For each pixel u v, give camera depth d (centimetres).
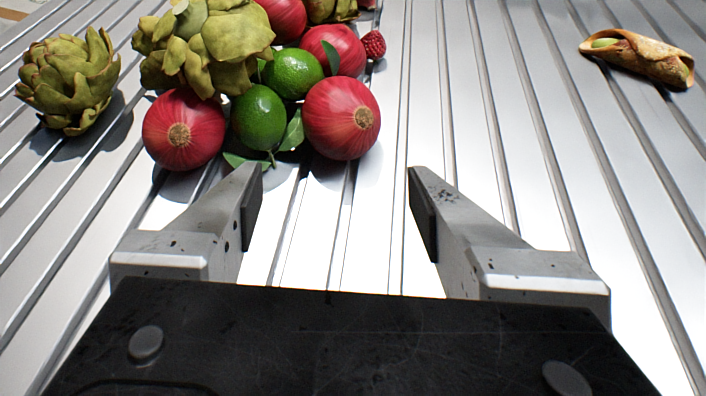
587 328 6.7
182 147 31.7
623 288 25.6
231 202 12.3
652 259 26.9
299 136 34.8
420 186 13.4
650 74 39.6
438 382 5.9
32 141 39.9
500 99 39.7
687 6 50.1
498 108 38.7
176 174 35.3
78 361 6.5
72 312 26.9
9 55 52.7
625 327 23.9
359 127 31.5
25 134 40.7
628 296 25.2
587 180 31.9
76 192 34.6
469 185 32.3
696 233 28.5
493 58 44.8
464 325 6.8
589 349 6.3
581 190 31.2
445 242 10.8
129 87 45.5
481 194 31.6
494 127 38.0
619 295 25.3
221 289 7.9
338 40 39.2
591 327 6.7
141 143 39.3
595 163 33.1
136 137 39.3
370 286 26.8
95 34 40.6
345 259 28.4
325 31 40.2
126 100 43.8
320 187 33.2
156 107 33.4
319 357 6.4
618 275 26.2
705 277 25.8
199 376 6.1
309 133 32.9
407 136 36.9
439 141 36.1
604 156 33.8
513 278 8.0
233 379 6.1
